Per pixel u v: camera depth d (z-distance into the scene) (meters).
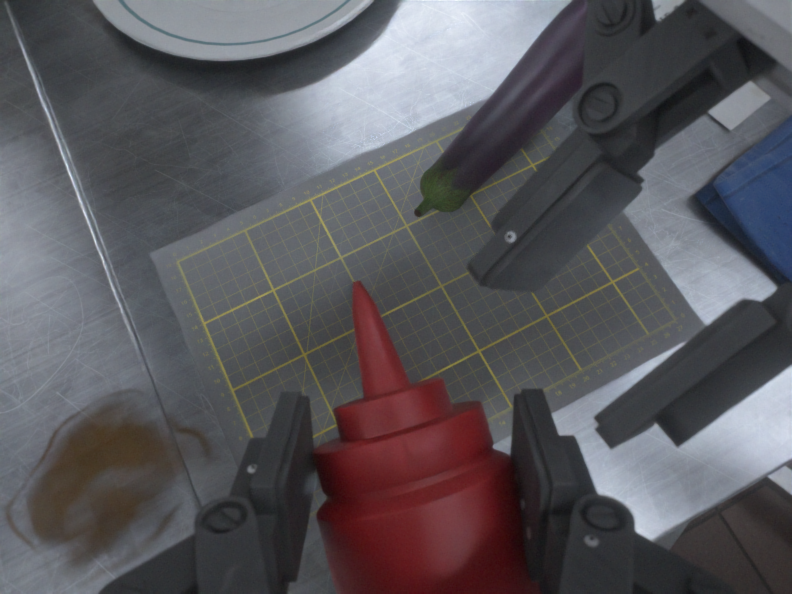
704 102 0.142
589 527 0.125
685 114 0.144
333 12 0.489
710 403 0.125
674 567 0.123
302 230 0.441
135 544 0.379
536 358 0.404
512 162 0.452
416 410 0.162
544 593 0.146
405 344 0.410
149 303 0.431
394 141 0.462
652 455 0.384
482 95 0.477
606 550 0.120
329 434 0.393
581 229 0.152
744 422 0.388
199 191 0.459
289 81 0.489
